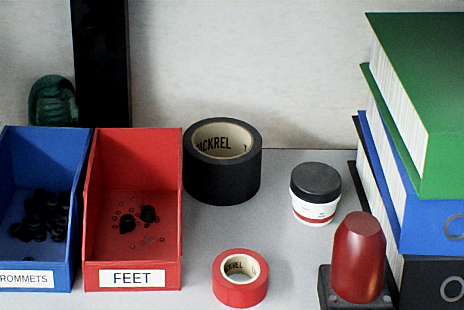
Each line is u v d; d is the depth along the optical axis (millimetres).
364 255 703
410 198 712
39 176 902
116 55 954
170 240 839
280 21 1007
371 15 897
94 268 761
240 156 894
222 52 1023
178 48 1018
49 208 852
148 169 903
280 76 1040
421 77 766
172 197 906
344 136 1083
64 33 1003
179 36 1011
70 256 766
